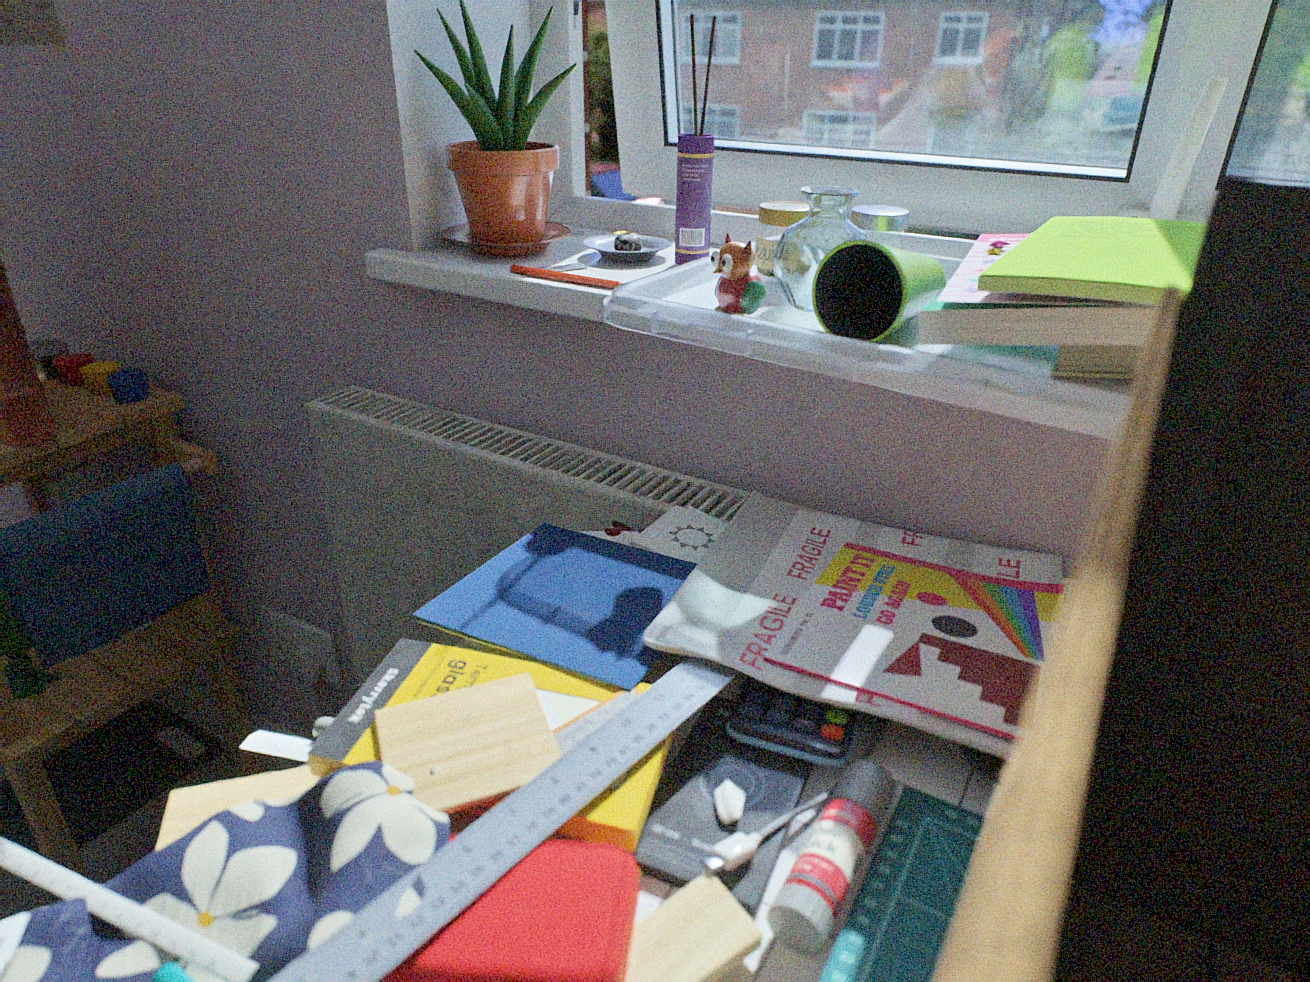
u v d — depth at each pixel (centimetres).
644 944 35.1
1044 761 9.4
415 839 36.7
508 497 76.4
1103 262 48.7
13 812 132.5
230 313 101.5
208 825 39.2
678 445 75.8
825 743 44.5
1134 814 36.0
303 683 127.7
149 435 111.5
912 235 79.1
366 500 88.2
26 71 103.4
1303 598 29.6
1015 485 62.0
